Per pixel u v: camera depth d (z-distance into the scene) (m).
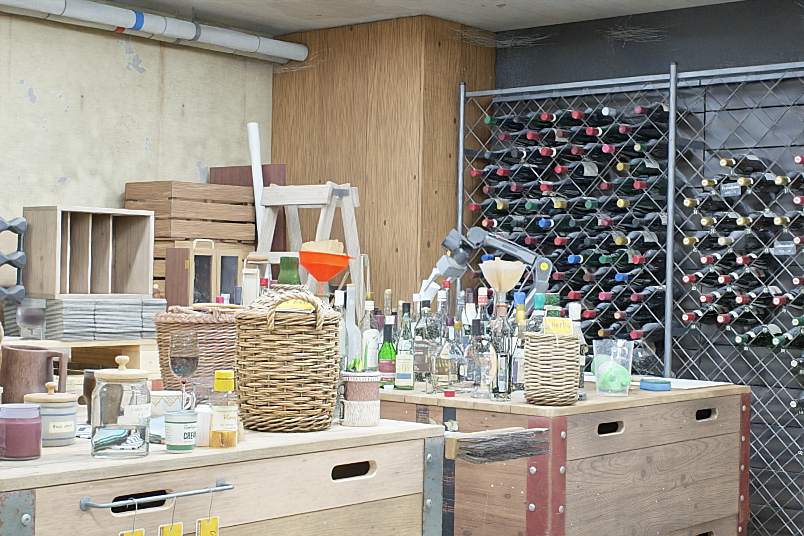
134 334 4.463
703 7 5.246
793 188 4.727
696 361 5.187
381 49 5.670
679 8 5.315
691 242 4.887
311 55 5.940
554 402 3.664
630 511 3.921
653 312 5.199
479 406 3.751
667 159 5.187
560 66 5.681
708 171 5.166
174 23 5.373
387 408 3.976
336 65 5.840
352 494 2.906
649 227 5.082
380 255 5.656
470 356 4.213
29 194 5.129
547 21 5.643
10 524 2.249
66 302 4.249
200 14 5.642
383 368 4.119
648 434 3.994
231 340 3.371
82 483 2.364
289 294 2.920
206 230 5.336
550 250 5.637
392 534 3.011
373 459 2.957
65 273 4.351
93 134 5.353
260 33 6.046
